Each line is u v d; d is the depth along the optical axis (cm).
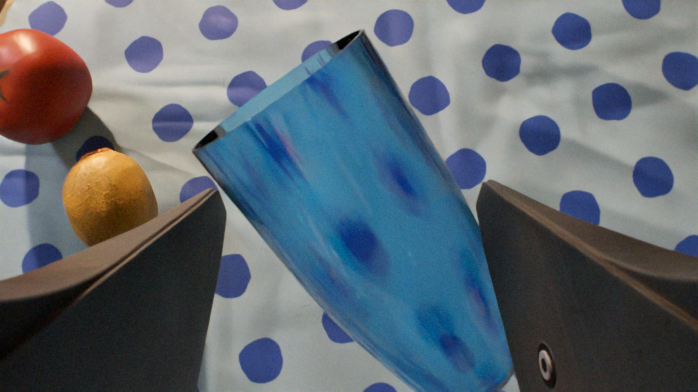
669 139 33.4
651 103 33.8
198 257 12.4
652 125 33.6
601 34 34.8
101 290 7.9
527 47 34.7
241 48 35.1
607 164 33.2
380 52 34.8
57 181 33.6
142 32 35.4
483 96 34.1
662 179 32.9
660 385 6.7
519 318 11.8
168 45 35.2
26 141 30.9
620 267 7.6
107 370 8.1
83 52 35.3
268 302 32.0
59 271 8.2
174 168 33.6
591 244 8.7
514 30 35.0
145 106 34.5
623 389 7.6
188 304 11.7
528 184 33.0
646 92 34.0
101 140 34.1
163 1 35.8
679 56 34.4
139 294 9.2
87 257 8.9
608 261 7.9
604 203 32.7
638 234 32.3
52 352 6.7
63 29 35.6
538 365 10.9
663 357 6.6
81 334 7.3
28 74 28.8
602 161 33.2
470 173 33.2
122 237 9.9
